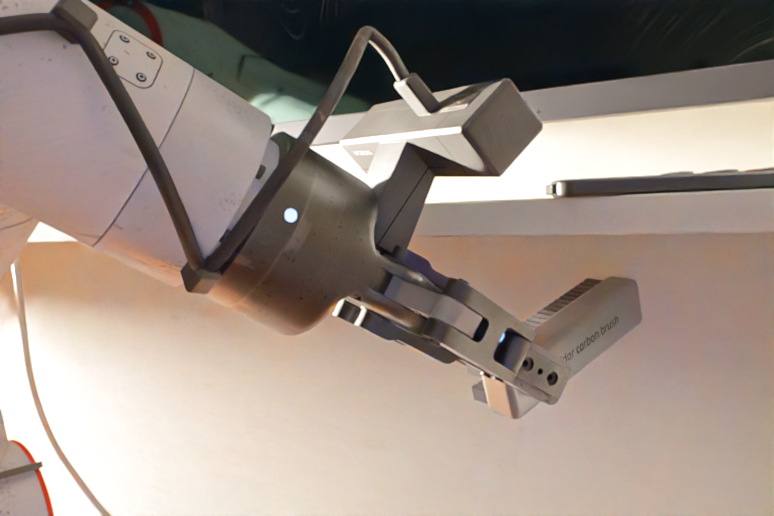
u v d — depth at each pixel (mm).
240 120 276
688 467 429
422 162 326
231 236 264
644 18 408
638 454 444
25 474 519
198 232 267
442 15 475
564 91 435
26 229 305
